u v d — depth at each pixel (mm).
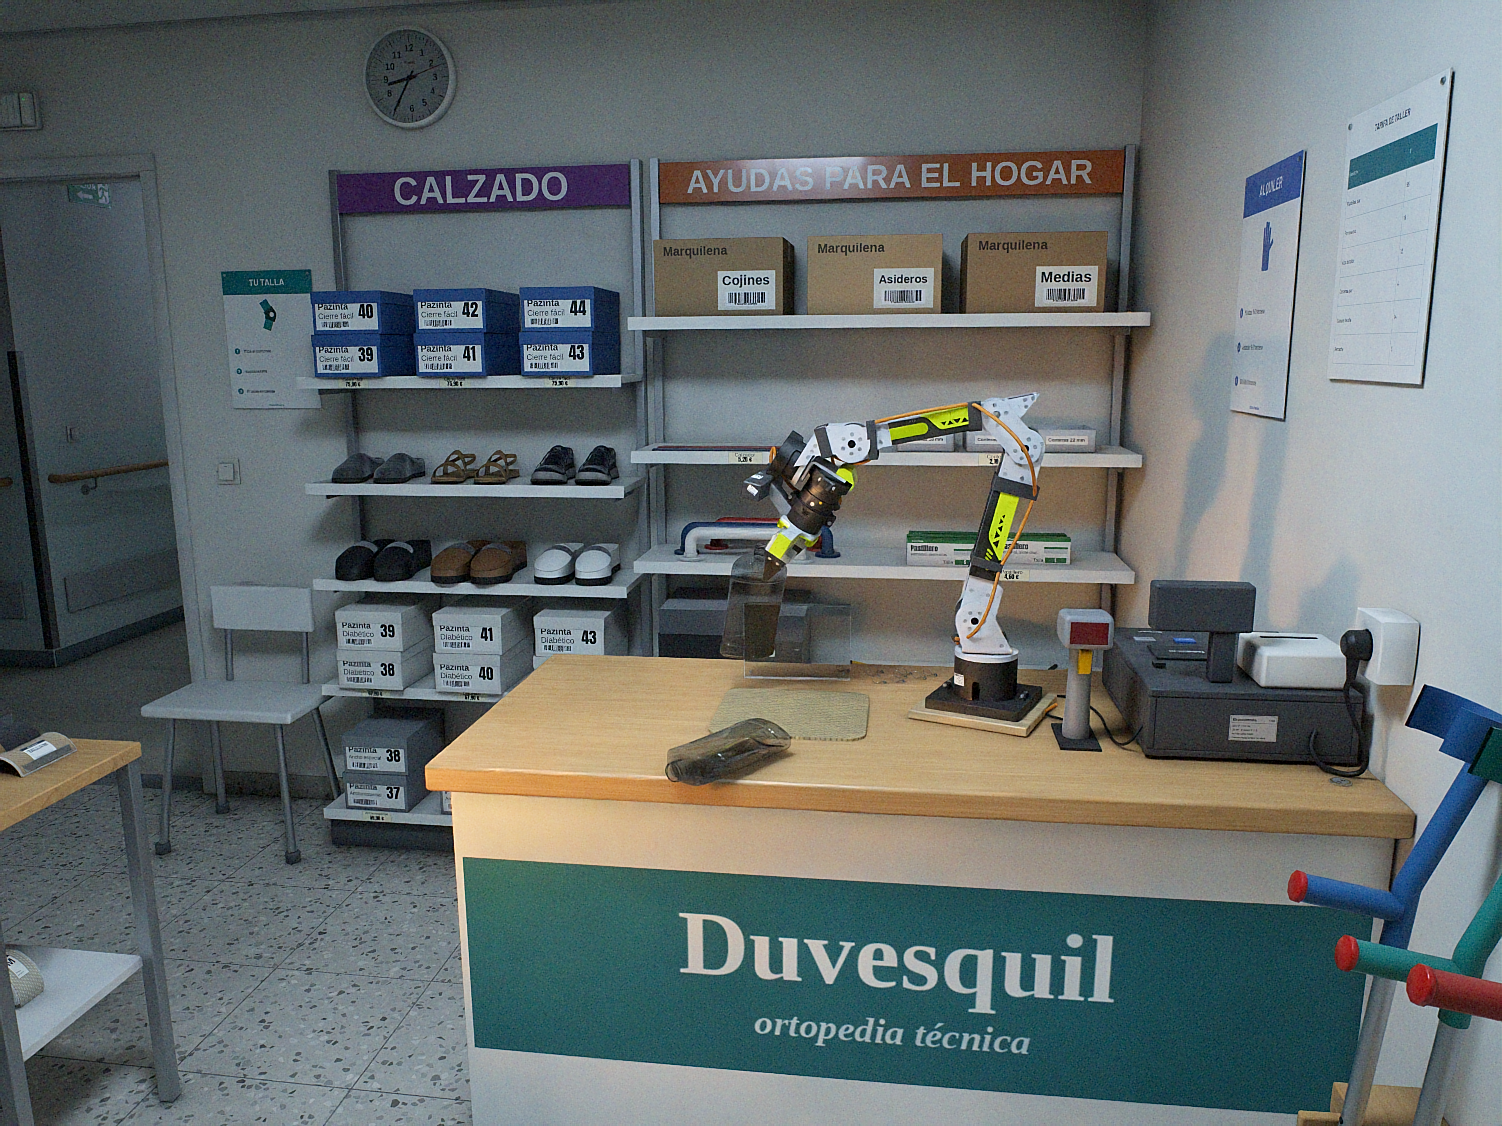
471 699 3210
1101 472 3119
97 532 5545
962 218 3041
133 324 5772
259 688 3395
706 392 3235
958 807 1385
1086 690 1531
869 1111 1532
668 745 1550
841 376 3171
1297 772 1431
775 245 2824
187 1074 2270
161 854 3282
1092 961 1442
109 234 5574
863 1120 1536
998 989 1469
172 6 3117
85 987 2018
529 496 3066
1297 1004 1414
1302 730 1444
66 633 5348
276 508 3523
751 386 3213
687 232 3154
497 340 3068
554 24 3115
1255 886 1392
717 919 1508
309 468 3480
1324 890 1145
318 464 3473
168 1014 2168
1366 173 1475
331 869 3188
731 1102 1560
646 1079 1573
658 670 1917
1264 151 1924
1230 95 2132
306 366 3408
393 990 2578
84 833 3430
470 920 1563
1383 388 1431
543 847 1525
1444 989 874
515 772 1464
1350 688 1454
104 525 5594
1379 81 1453
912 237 2775
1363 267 1481
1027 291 2760
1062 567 2903
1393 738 1381
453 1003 2525
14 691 4898
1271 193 1862
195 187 3357
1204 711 1458
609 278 3211
